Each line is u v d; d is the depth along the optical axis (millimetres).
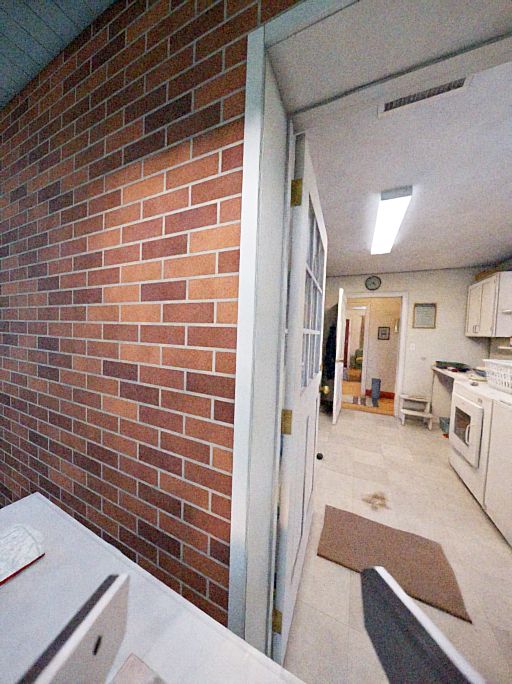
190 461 664
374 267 3506
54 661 52
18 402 1151
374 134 1195
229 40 576
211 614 644
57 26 837
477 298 2982
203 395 637
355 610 1065
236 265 582
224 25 582
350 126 1155
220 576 627
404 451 2608
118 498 814
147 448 742
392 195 1641
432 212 1913
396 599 69
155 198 701
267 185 579
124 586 78
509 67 863
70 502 957
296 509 983
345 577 1215
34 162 1028
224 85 586
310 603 1089
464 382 2267
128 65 743
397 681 61
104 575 481
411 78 571
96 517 877
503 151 1258
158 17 681
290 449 798
